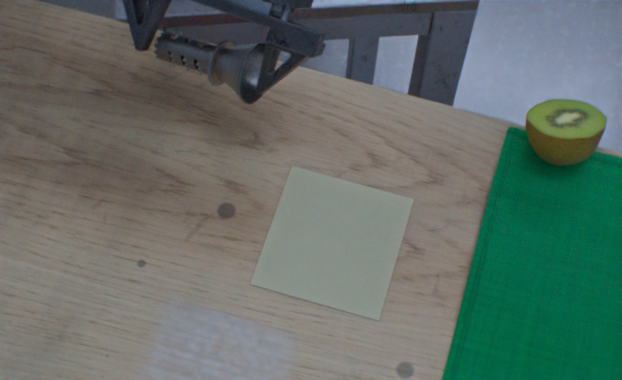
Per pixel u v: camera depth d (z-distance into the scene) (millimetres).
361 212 741
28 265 718
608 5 1959
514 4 1954
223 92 785
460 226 738
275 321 704
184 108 778
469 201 747
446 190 751
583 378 687
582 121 735
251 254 725
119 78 789
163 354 691
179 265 721
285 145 765
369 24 894
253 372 687
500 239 732
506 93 1862
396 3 868
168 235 731
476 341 698
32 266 718
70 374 683
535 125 729
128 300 708
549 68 1889
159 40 732
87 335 696
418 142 769
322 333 700
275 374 686
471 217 742
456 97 1856
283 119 775
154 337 697
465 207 745
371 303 710
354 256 725
